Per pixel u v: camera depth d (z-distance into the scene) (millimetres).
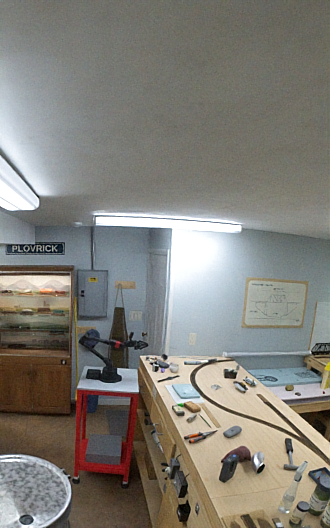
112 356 4038
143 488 2433
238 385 2167
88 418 3845
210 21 211
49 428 3624
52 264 3856
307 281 2677
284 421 1654
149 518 2201
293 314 2763
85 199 1574
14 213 2269
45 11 225
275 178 779
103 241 3751
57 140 655
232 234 2668
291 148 515
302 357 2854
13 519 1322
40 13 228
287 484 1125
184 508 1417
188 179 969
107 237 3737
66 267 3461
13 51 300
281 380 2554
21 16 232
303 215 1367
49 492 1517
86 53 305
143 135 595
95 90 406
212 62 287
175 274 2796
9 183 870
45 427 3645
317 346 2803
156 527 1821
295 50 213
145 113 479
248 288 2755
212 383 2304
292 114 367
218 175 862
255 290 2752
